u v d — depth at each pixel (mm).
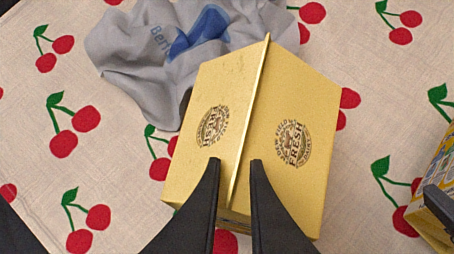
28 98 342
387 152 286
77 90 339
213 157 155
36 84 346
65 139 322
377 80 309
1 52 365
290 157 170
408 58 312
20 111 338
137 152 310
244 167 155
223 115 176
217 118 179
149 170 303
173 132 313
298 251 98
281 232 106
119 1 371
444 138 236
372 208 272
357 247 263
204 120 187
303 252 97
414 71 308
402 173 279
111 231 289
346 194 278
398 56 314
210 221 111
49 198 305
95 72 344
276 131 167
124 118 323
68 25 367
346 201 275
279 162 166
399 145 287
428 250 258
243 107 167
